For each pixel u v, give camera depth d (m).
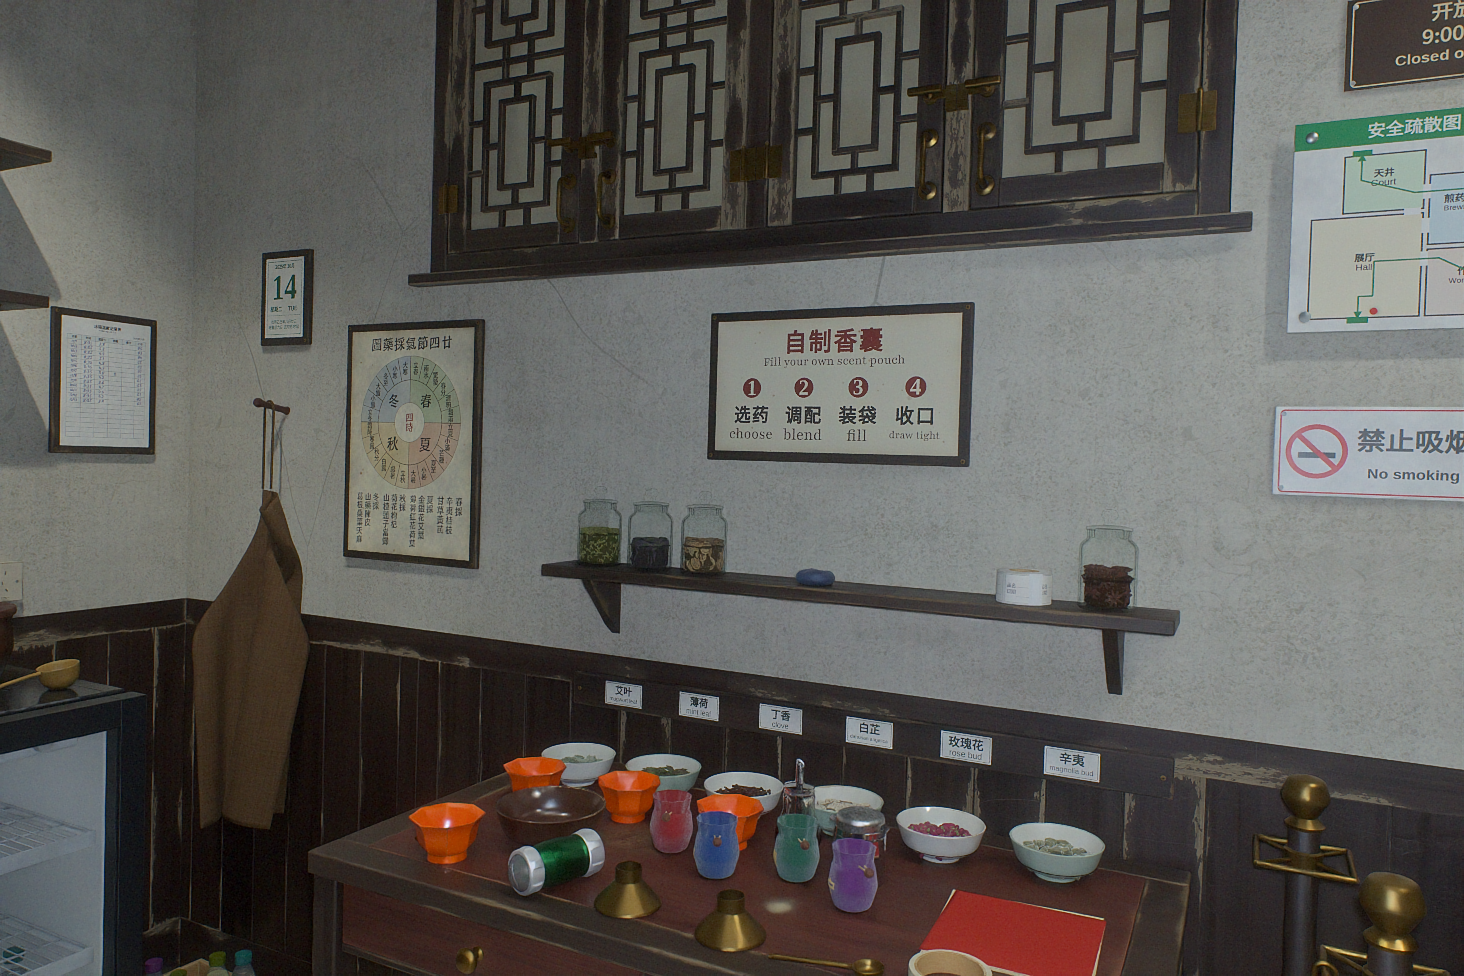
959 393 1.703
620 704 2.013
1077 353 1.632
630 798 1.660
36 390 2.289
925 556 1.747
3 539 2.239
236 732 2.388
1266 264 1.510
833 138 1.834
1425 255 1.398
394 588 2.303
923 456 1.732
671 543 1.975
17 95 2.233
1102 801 1.619
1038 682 1.662
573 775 1.821
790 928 1.316
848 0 1.829
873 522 1.789
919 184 1.757
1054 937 1.300
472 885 1.416
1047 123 1.680
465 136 2.214
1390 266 1.416
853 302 1.804
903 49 1.790
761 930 1.284
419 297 2.265
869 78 1.819
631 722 2.018
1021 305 1.672
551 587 2.105
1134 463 1.594
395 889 1.441
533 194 2.157
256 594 2.437
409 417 2.260
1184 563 1.563
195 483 2.614
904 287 1.761
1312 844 1.324
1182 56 1.568
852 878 1.354
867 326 1.776
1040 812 1.662
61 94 2.315
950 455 1.711
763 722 1.872
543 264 2.075
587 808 1.631
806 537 1.846
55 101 2.304
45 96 2.285
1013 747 1.668
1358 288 1.434
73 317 2.340
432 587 2.252
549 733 2.110
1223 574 1.538
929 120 1.748
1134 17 1.619
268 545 2.399
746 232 1.906
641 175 2.024
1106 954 1.270
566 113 2.092
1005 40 1.695
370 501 2.314
